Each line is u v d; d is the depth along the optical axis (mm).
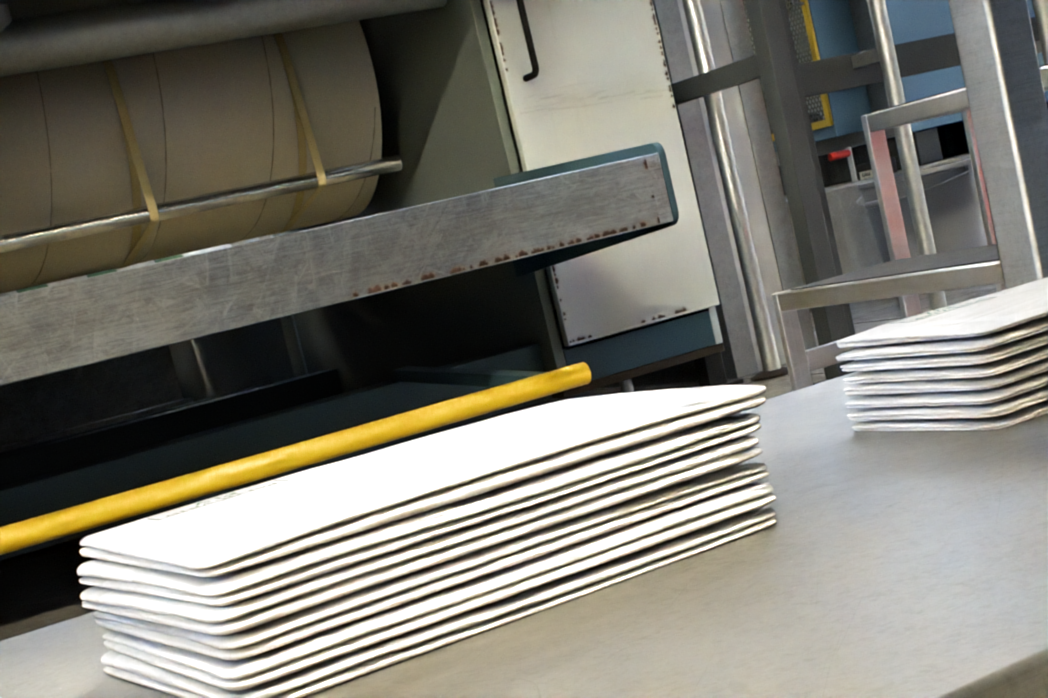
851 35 5310
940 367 891
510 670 602
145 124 3000
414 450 788
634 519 705
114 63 2980
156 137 3014
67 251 3045
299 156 3178
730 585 651
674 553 720
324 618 641
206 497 2783
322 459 2334
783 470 879
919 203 3527
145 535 719
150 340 2175
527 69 3001
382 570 649
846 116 5303
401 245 2345
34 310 2104
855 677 498
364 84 3203
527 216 2441
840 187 4750
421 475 681
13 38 2648
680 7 3417
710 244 3453
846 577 620
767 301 3528
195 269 2203
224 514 716
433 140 3218
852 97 5314
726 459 726
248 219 3227
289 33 3138
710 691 518
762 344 3368
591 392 3926
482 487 664
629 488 706
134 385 4664
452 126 3141
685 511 718
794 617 582
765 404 1156
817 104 5308
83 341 2133
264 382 4275
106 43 2724
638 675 556
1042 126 1258
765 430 1035
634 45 3109
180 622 646
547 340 3059
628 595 676
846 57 3568
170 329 2187
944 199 4390
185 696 673
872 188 4456
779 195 3537
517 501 677
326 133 3188
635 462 706
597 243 2761
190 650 655
